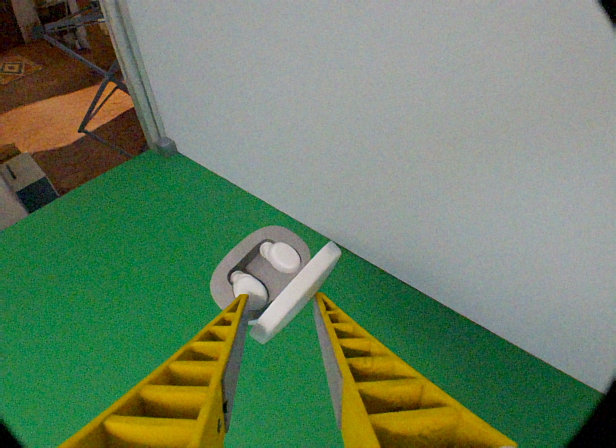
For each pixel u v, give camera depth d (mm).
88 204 668
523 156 282
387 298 477
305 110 438
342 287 494
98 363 411
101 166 2293
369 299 477
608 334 300
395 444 70
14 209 1360
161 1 516
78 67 4282
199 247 566
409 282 488
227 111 565
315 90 407
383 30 307
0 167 1836
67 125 2855
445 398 75
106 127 2762
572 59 215
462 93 290
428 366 398
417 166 368
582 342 330
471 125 301
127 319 463
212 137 651
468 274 402
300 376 397
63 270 534
